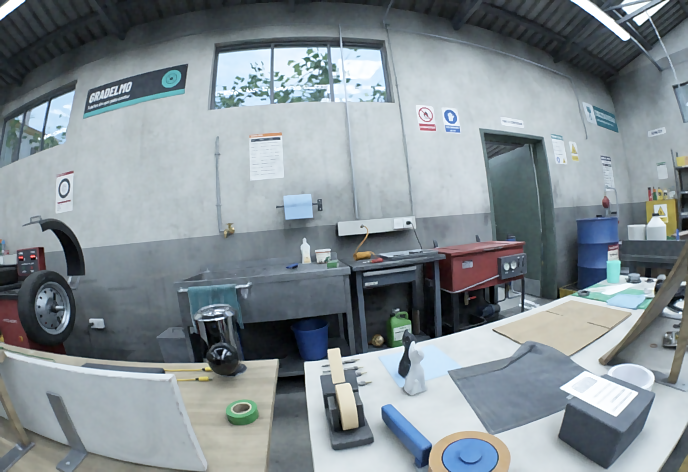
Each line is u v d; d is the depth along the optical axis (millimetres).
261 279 1654
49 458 156
